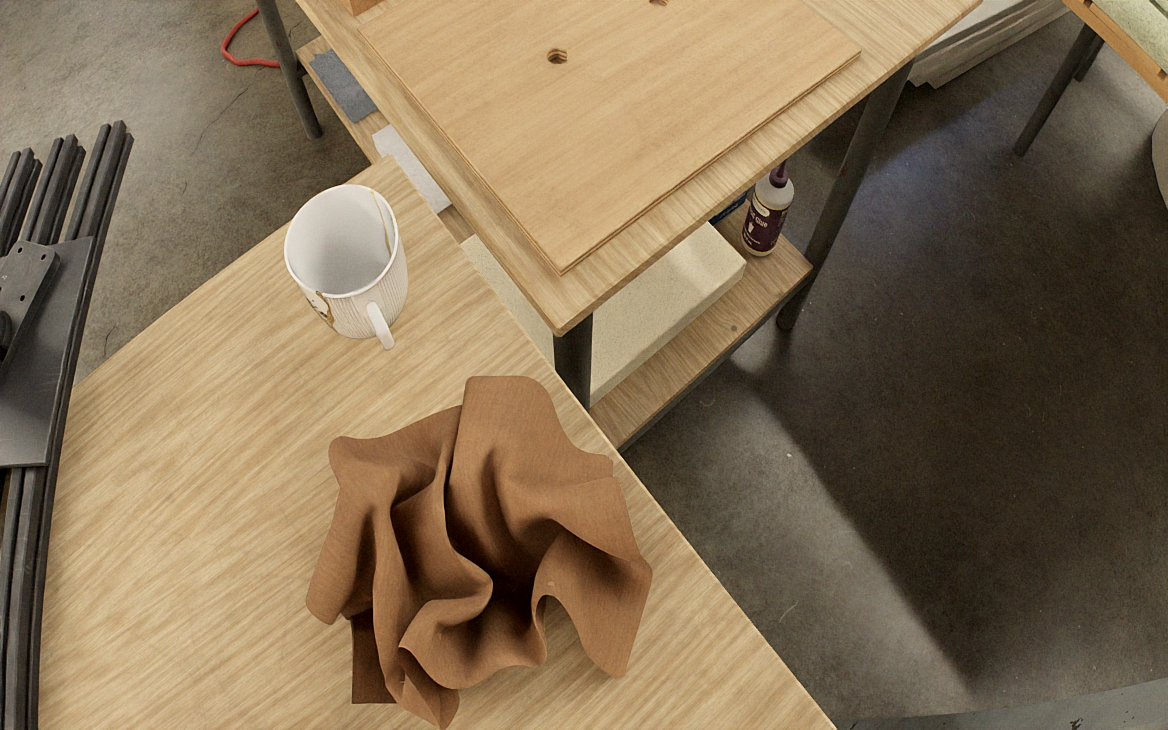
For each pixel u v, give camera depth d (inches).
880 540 47.61
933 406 52.51
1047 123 68.49
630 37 25.32
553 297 20.57
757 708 15.22
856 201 62.23
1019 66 73.03
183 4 78.92
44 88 73.17
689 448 51.29
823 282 58.03
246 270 21.10
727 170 22.85
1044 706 15.74
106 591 16.16
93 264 20.86
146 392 19.06
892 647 43.90
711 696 15.40
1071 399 52.44
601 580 16.49
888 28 26.81
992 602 44.87
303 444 18.40
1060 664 42.08
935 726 21.59
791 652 44.15
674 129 23.07
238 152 65.66
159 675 15.23
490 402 16.45
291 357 19.65
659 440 51.61
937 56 63.76
